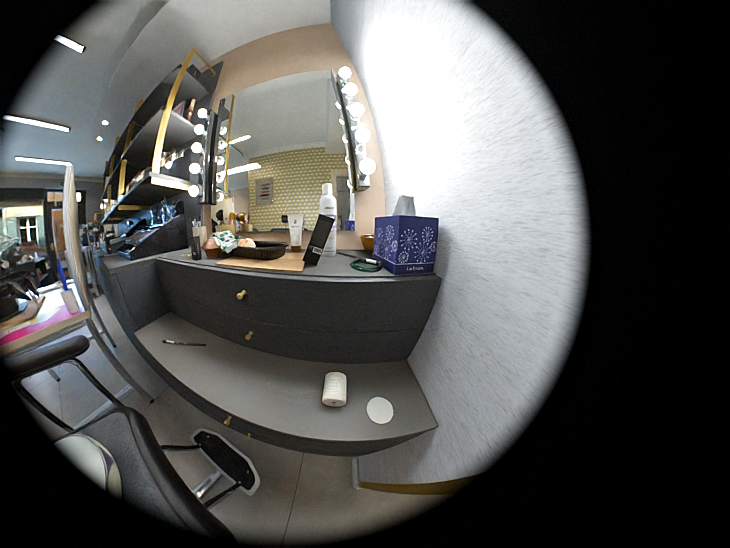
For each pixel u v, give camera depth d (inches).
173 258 15.21
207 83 19.86
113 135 28.95
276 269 10.94
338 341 9.24
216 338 13.17
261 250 13.40
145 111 16.96
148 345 9.14
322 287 8.96
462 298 4.12
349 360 9.23
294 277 9.78
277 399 6.63
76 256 7.40
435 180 6.58
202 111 17.14
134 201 22.73
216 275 11.51
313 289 9.16
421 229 7.19
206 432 7.07
